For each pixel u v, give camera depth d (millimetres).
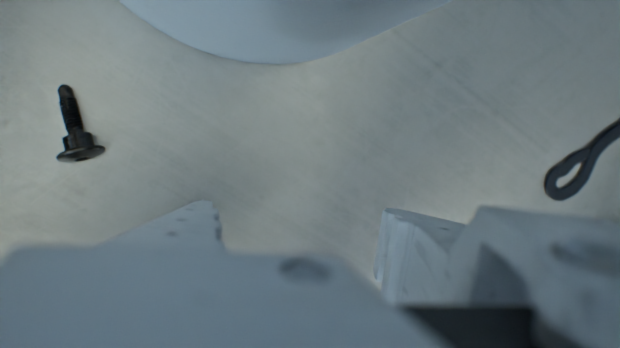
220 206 176
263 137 178
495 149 207
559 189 217
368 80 188
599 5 216
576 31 213
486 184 208
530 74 209
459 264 63
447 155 201
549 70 211
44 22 154
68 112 153
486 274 57
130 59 163
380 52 188
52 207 160
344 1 88
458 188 204
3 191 156
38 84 156
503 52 204
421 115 196
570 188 219
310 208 186
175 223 76
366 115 189
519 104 209
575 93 216
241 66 173
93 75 160
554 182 216
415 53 192
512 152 210
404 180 196
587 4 214
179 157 170
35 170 158
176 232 70
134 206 168
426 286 79
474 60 200
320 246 189
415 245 91
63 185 161
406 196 197
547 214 58
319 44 135
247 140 177
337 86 184
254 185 179
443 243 77
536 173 215
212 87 171
